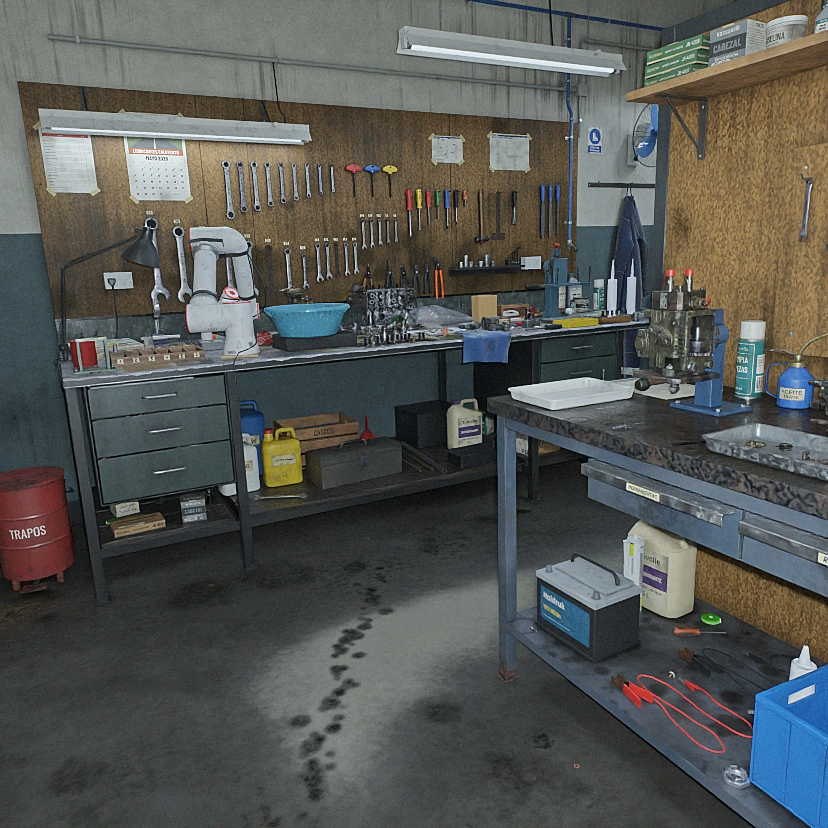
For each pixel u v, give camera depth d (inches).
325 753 71.30
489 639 91.29
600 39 175.55
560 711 76.48
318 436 142.72
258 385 150.38
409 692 80.77
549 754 70.00
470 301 170.97
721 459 50.88
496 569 111.57
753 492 47.42
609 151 183.40
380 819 62.68
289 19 139.59
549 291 153.11
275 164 142.17
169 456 105.54
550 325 135.22
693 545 79.49
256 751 71.99
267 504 122.80
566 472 159.70
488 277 171.32
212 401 107.07
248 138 134.54
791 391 65.50
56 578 114.37
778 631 76.05
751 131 70.89
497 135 165.11
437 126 157.50
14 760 72.15
